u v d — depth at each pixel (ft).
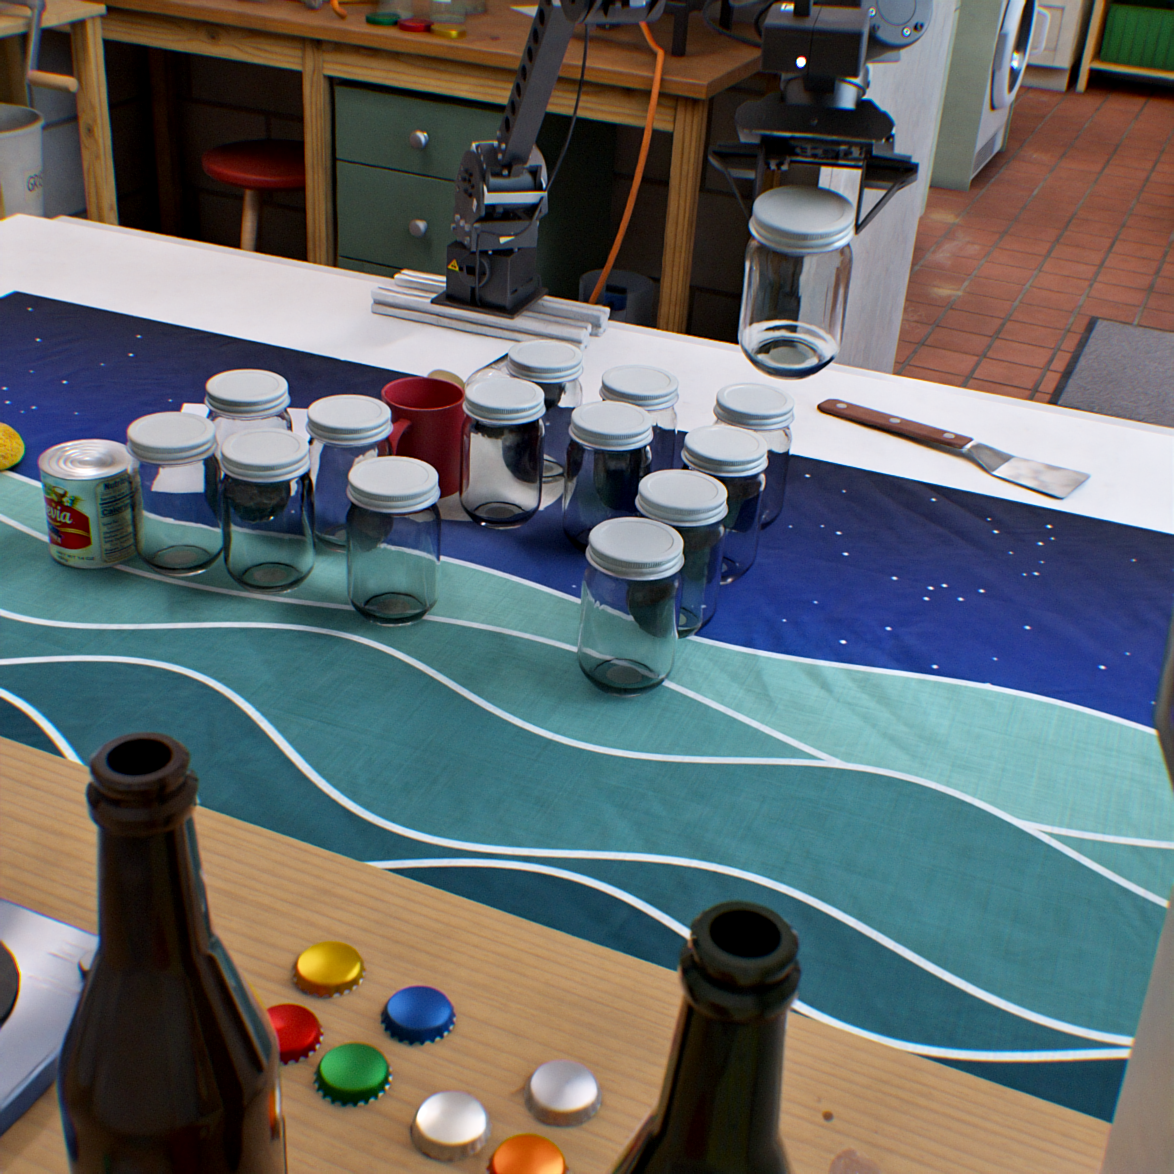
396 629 4.433
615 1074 2.262
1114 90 22.487
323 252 10.746
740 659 4.400
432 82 9.872
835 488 5.377
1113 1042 3.219
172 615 4.430
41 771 2.790
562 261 11.035
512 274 6.315
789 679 4.326
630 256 12.006
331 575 4.673
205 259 7.038
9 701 4.028
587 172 11.038
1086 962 3.419
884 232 9.833
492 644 4.394
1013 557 5.017
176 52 12.839
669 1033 2.336
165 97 12.784
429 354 6.222
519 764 3.920
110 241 7.175
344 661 4.277
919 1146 2.181
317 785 3.801
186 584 4.580
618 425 4.678
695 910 3.492
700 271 11.828
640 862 3.623
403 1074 2.239
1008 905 3.566
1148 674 4.455
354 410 4.663
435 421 4.989
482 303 6.385
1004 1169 2.155
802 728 4.126
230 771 3.829
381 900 2.550
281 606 4.505
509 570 4.760
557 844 3.661
